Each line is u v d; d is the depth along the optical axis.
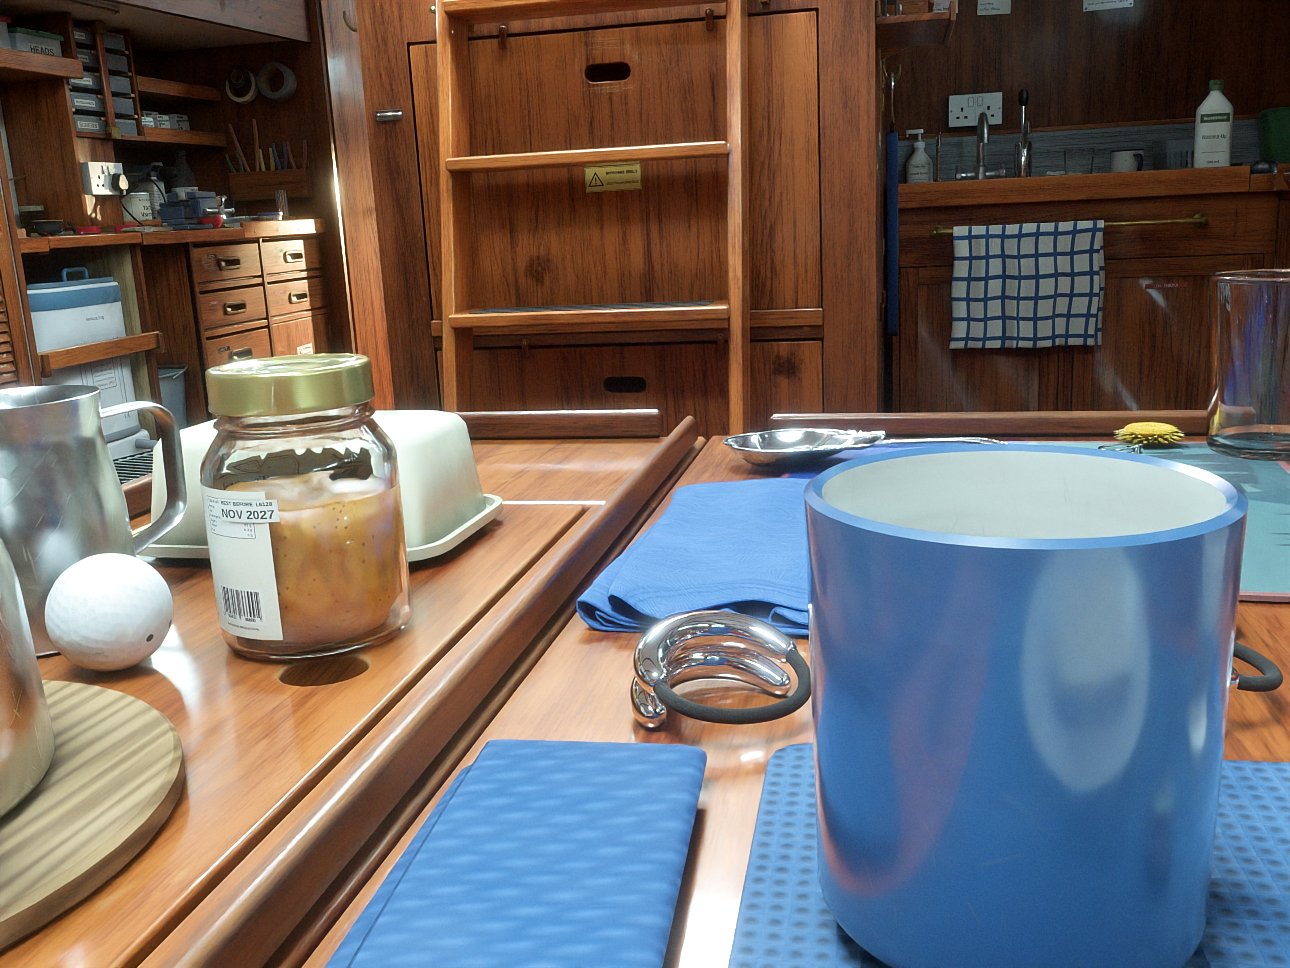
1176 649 0.201
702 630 0.378
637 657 0.362
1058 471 0.264
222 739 0.370
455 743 0.359
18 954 0.264
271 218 3.650
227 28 3.488
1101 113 3.341
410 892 0.261
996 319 2.967
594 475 0.713
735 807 0.313
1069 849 0.207
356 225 3.960
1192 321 2.932
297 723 0.379
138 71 3.797
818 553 0.226
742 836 0.299
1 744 0.301
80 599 0.412
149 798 0.313
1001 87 3.379
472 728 0.371
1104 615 0.196
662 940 0.242
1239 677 0.338
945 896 0.216
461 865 0.271
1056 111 3.364
